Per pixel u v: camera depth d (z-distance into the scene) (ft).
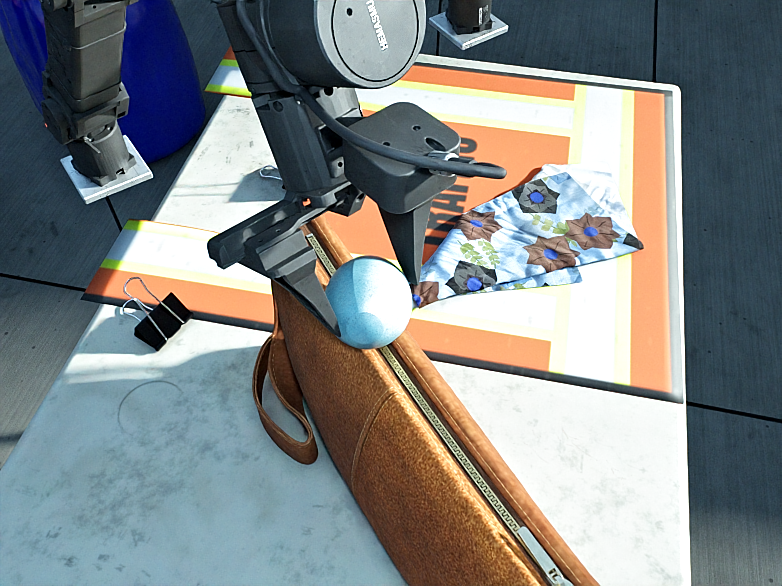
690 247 5.894
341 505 2.083
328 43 1.050
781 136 6.702
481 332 2.436
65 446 2.205
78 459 2.179
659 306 2.496
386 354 1.675
